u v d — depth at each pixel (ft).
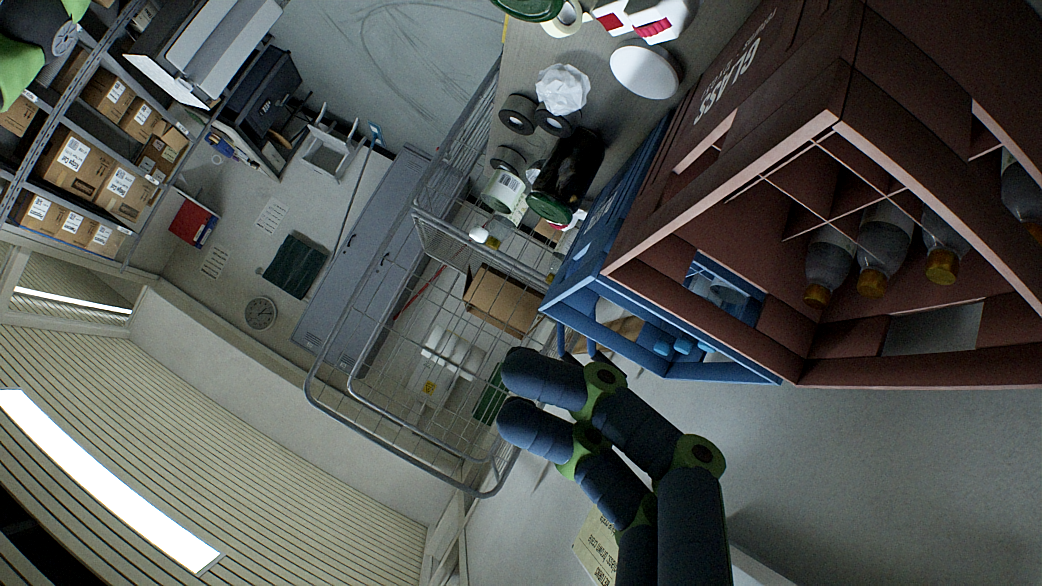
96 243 8.458
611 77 2.220
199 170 12.772
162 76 6.610
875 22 0.682
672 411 3.398
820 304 1.783
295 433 13.096
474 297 6.405
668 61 1.877
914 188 0.655
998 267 0.662
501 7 1.379
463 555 7.032
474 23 7.017
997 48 0.737
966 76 0.700
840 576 1.377
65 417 6.767
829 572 1.433
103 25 7.155
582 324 3.293
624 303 3.347
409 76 9.562
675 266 1.931
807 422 2.003
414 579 9.525
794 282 1.982
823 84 0.675
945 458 1.225
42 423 6.067
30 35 1.313
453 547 8.147
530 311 6.365
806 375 1.882
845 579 1.349
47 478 5.058
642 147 2.433
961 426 1.221
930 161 0.649
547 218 2.875
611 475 0.476
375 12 7.872
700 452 0.436
